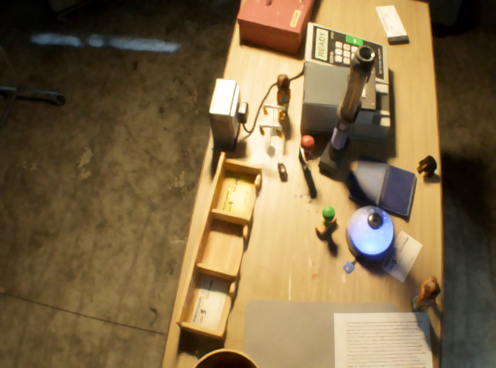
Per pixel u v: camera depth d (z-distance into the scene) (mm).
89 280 1970
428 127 1178
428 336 945
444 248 2002
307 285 1005
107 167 2218
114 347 1843
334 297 992
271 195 1101
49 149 2273
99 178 2192
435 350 933
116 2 2736
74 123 2339
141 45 2563
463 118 2308
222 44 2546
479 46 2534
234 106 1067
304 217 1075
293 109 1208
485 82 2414
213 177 1125
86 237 2060
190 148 2253
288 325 964
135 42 2575
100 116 2353
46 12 2734
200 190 1111
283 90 1106
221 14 2652
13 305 1917
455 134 2265
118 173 2202
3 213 2119
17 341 1846
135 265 1999
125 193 2154
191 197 2139
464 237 2022
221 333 924
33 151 2271
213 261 1027
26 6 2775
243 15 1248
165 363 936
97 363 1812
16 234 2069
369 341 944
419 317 964
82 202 2138
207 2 2702
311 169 1107
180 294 1001
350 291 997
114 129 2314
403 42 1303
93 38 2605
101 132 2309
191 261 969
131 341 1854
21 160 2249
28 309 1910
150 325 1884
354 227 1007
